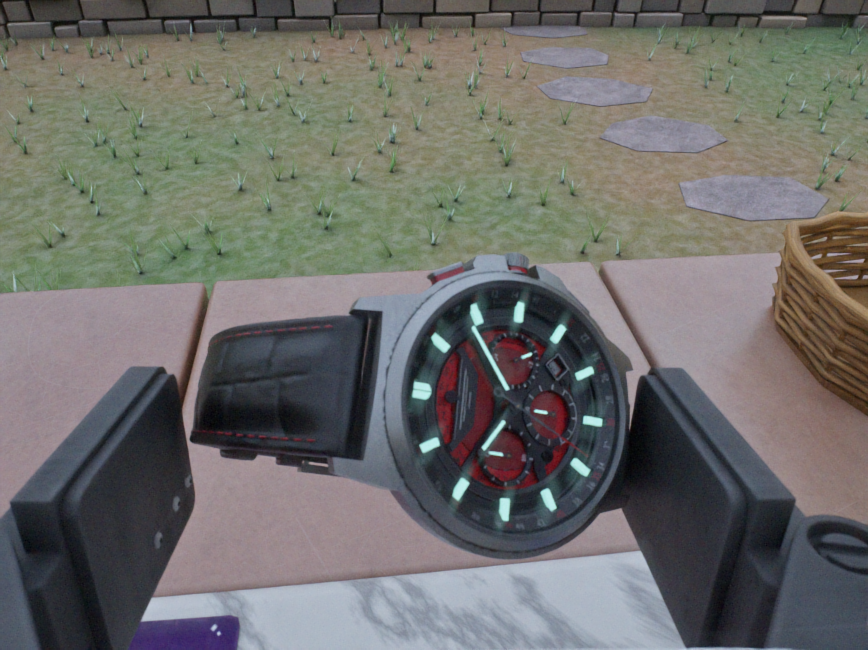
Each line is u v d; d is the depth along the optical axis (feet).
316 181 7.410
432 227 6.637
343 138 8.385
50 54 11.167
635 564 0.975
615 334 1.509
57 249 6.211
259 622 0.896
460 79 10.305
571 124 8.896
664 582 0.335
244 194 7.139
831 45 12.488
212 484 1.157
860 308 1.221
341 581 0.962
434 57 11.209
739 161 8.060
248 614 0.904
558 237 6.524
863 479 1.186
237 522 1.096
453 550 1.062
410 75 10.421
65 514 0.257
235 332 0.362
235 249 6.253
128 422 0.311
